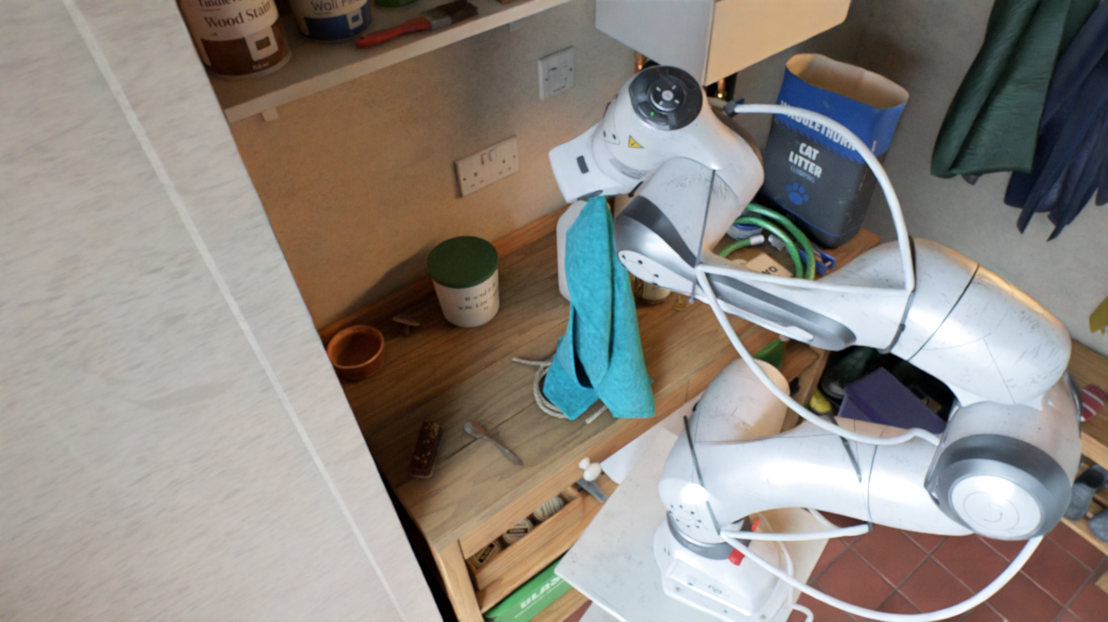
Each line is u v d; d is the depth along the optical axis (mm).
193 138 537
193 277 611
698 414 903
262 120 1081
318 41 942
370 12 968
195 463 738
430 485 1206
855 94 1455
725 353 1420
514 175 1488
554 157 801
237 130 1065
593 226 988
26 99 460
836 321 645
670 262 681
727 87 1603
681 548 1063
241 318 663
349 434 858
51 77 462
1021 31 1576
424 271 1489
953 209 2050
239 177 578
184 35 491
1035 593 1897
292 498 871
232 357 688
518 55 1310
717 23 1145
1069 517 1875
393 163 1278
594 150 786
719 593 1084
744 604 1067
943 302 617
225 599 906
